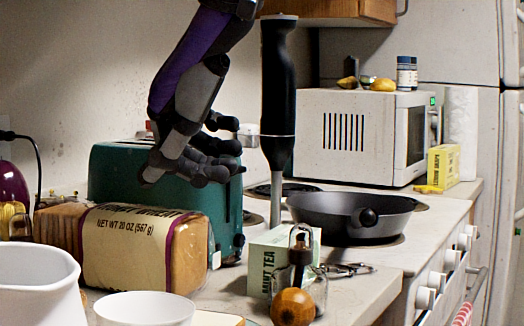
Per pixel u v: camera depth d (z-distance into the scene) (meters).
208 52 0.827
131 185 1.154
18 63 1.264
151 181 0.935
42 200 1.221
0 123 1.241
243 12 0.689
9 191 1.147
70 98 1.382
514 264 2.254
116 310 0.663
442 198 1.637
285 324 0.812
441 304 1.305
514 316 2.684
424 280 1.166
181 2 1.655
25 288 0.414
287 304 0.809
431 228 1.327
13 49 1.251
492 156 1.923
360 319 0.883
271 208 1.103
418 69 2.046
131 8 1.504
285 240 0.965
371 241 1.222
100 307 0.647
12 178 1.152
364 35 2.150
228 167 0.957
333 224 1.214
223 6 0.793
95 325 0.899
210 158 0.980
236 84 1.908
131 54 1.520
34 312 0.431
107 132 1.484
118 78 1.493
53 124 1.353
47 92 1.330
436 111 2.030
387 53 2.108
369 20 1.838
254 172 1.898
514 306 2.680
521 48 1.964
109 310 0.658
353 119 1.801
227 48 0.824
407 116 1.726
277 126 1.053
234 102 1.909
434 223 1.369
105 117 1.473
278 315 0.815
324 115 1.858
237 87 1.915
